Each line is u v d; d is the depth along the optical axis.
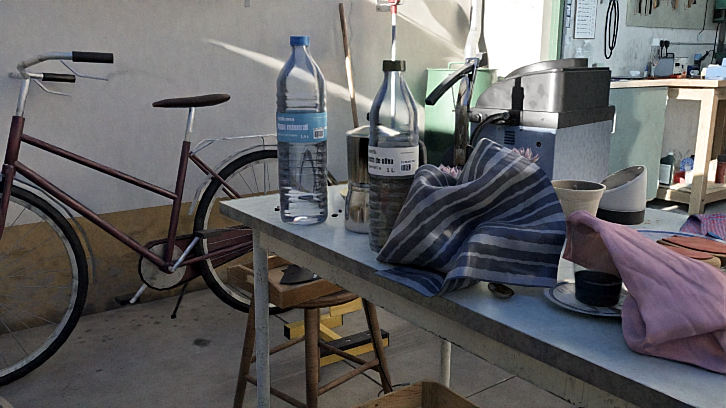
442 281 0.817
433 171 0.859
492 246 0.766
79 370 2.149
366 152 1.027
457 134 2.311
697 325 0.586
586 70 2.539
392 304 0.951
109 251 2.616
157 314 2.619
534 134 2.477
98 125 2.501
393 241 0.853
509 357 0.770
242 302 2.509
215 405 1.929
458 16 3.521
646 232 1.001
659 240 0.938
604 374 0.598
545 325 0.694
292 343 1.912
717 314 0.586
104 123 2.513
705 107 4.110
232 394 1.992
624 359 0.615
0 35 2.251
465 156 2.303
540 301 0.763
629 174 1.132
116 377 2.101
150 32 2.554
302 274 1.716
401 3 3.122
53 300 2.521
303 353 2.269
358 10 3.123
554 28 3.223
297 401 1.649
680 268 0.636
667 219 1.153
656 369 0.595
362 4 3.130
